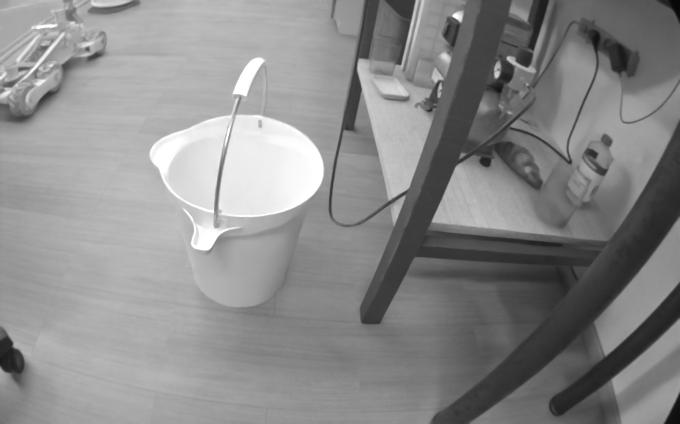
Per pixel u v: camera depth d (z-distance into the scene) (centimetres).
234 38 183.3
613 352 46.6
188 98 134.5
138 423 56.5
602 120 73.4
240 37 184.9
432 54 95.2
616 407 52.6
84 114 123.5
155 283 78.3
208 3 233.9
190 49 169.4
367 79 98.4
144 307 73.8
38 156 105.0
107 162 105.3
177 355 67.3
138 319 71.6
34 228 84.5
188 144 70.3
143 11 218.2
